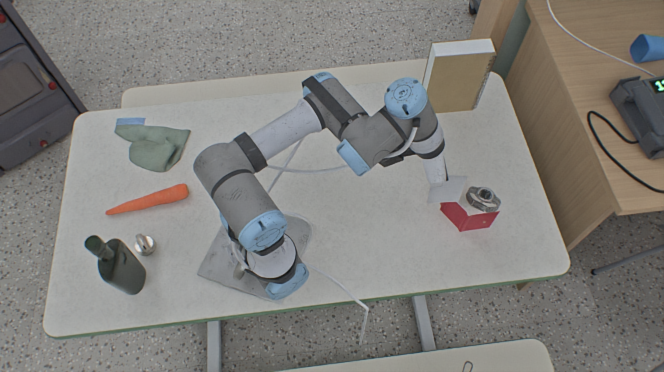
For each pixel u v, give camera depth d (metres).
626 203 1.109
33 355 1.683
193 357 1.674
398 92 0.734
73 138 1.307
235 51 2.342
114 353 1.683
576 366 1.648
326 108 0.783
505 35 1.557
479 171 1.246
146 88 1.735
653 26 1.370
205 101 1.362
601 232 1.879
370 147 0.745
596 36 1.354
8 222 1.924
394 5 2.481
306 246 1.091
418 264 1.129
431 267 1.125
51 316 1.080
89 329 1.066
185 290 1.105
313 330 1.713
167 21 2.443
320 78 0.801
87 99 2.212
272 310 1.084
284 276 0.898
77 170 1.259
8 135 1.937
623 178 1.140
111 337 1.709
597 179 1.214
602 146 1.174
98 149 1.289
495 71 1.704
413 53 2.325
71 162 1.271
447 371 1.274
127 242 1.163
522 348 1.300
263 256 0.818
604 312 1.733
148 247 1.126
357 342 1.692
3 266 1.837
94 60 2.324
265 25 2.423
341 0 2.502
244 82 1.743
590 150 1.196
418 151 0.832
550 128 1.415
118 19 2.453
